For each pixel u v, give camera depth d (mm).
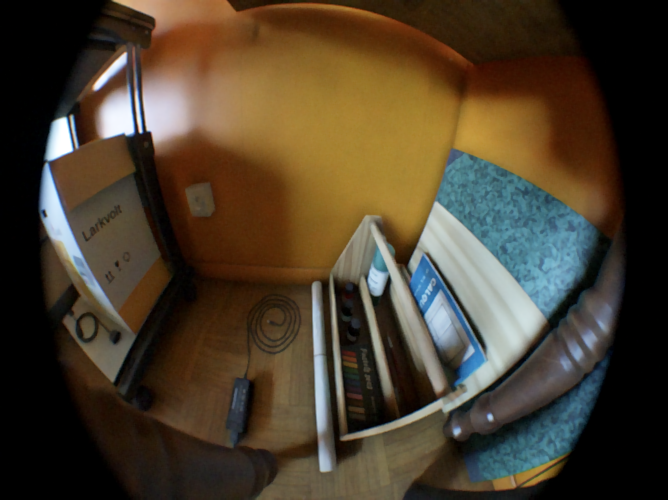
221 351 354
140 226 250
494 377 177
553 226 115
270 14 221
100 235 125
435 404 123
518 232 188
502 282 212
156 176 273
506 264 211
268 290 554
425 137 388
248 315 459
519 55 114
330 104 342
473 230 308
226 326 416
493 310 222
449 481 138
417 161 421
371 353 407
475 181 302
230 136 344
